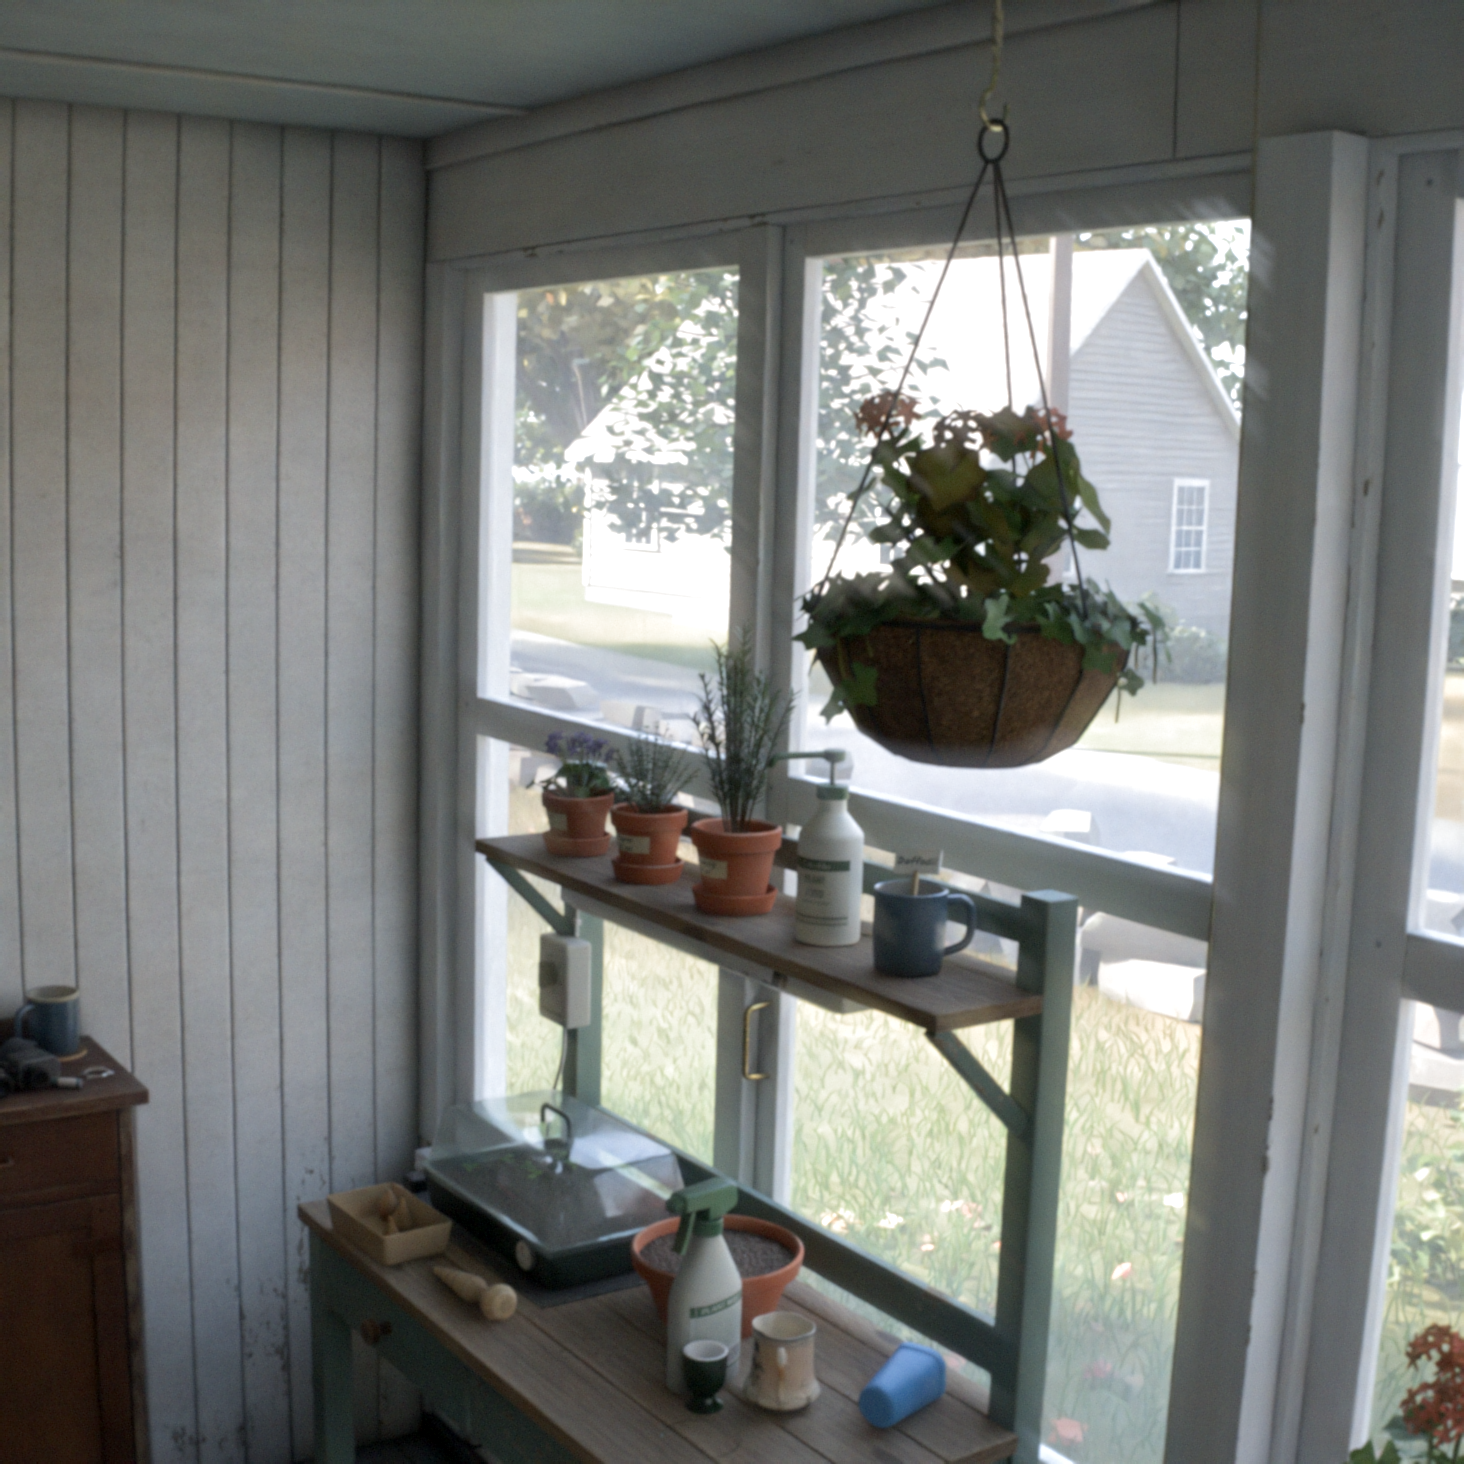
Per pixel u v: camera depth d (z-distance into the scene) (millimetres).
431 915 3440
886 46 2275
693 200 2646
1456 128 1668
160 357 3080
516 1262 2489
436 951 3432
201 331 3113
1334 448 1768
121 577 3095
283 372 3203
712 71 2571
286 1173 3394
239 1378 3388
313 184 3187
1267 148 1781
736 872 2329
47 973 3103
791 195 2465
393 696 3397
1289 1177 1875
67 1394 2898
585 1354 2255
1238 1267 1885
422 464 3371
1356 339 1768
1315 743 1806
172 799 3189
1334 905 1835
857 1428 2094
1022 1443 2106
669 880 2501
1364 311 1766
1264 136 1839
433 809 3408
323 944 3380
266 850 3297
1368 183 1752
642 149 2745
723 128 2579
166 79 2747
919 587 1576
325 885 3374
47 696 3048
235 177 3108
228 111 3017
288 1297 3426
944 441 1614
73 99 2902
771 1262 2348
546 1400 2137
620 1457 2015
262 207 3142
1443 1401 1553
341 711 3344
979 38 2144
